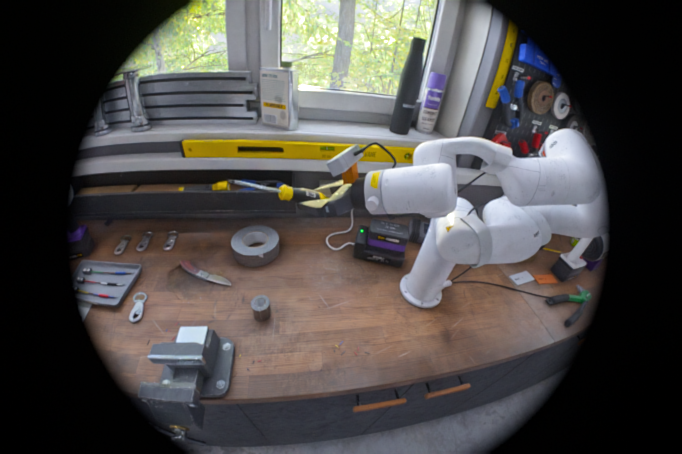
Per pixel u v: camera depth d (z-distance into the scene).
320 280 0.702
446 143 0.381
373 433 1.112
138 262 0.673
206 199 0.694
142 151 0.692
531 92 0.659
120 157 0.662
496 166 0.369
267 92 0.680
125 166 0.658
